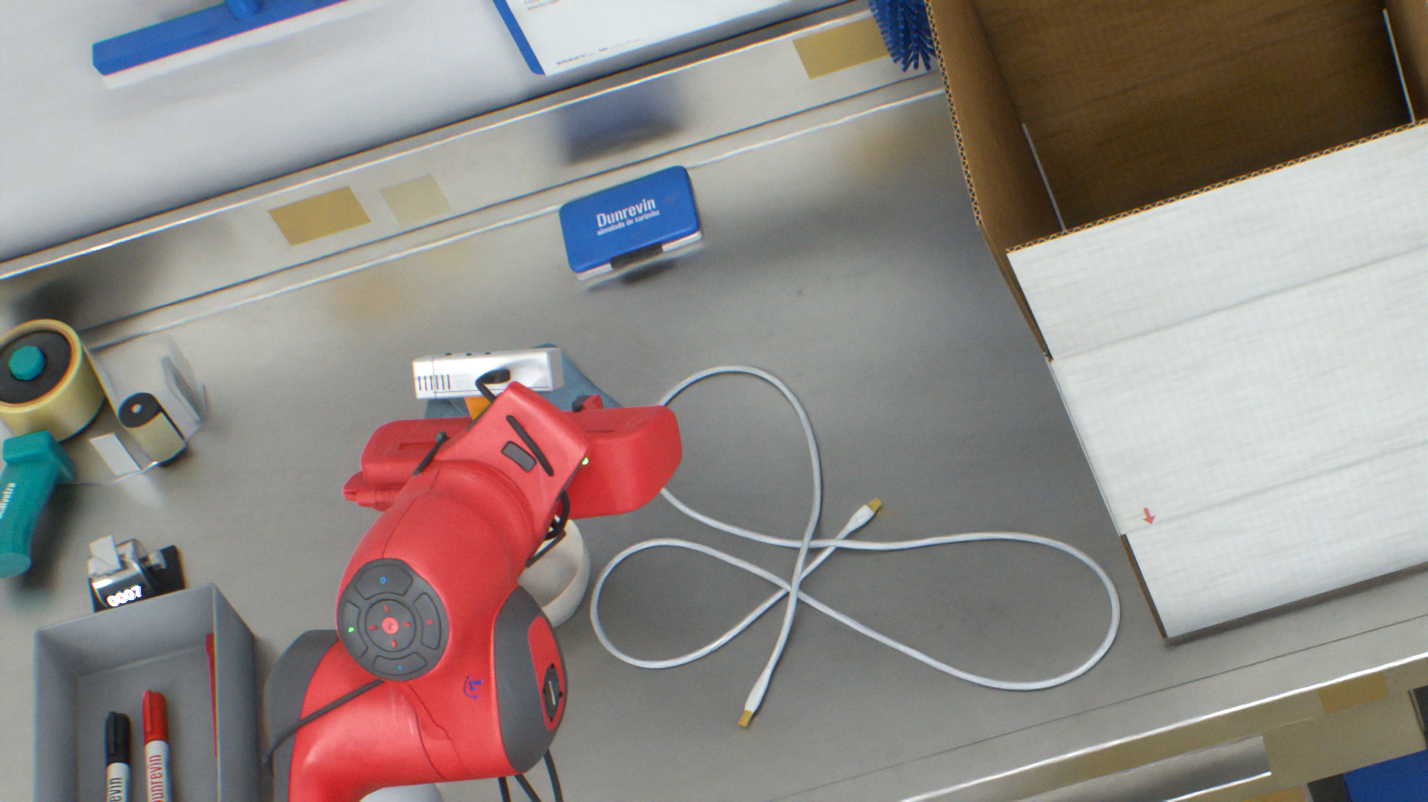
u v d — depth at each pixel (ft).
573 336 10.420
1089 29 9.536
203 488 10.471
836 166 10.492
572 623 9.944
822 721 9.606
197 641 10.169
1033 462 9.842
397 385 10.485
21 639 10.363
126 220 10.685
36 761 9.829
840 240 10.360
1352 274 8.453
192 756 10.016
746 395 10.176
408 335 10.564
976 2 9.394
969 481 9.862
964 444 9.923
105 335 10.818
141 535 10.442
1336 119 9.971
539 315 10.486
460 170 10.566
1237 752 9.655
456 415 10.344
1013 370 10.003
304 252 10.730
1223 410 8.762
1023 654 9.560
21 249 10.711
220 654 9.876
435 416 10.393
